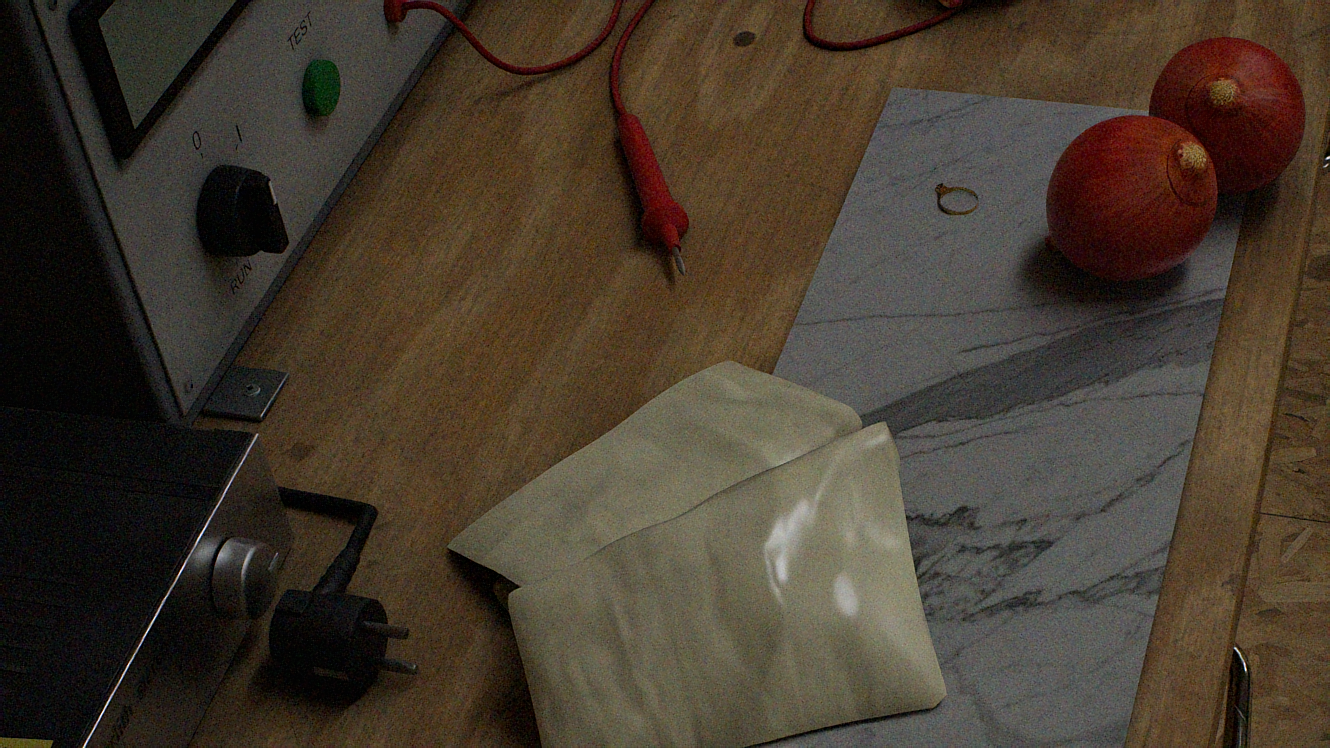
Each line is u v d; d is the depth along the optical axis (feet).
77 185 2.817
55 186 2.825
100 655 2.609
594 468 2.989
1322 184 7.882
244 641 2.896
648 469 2.954
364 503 3.006
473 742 2.740
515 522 2.929
